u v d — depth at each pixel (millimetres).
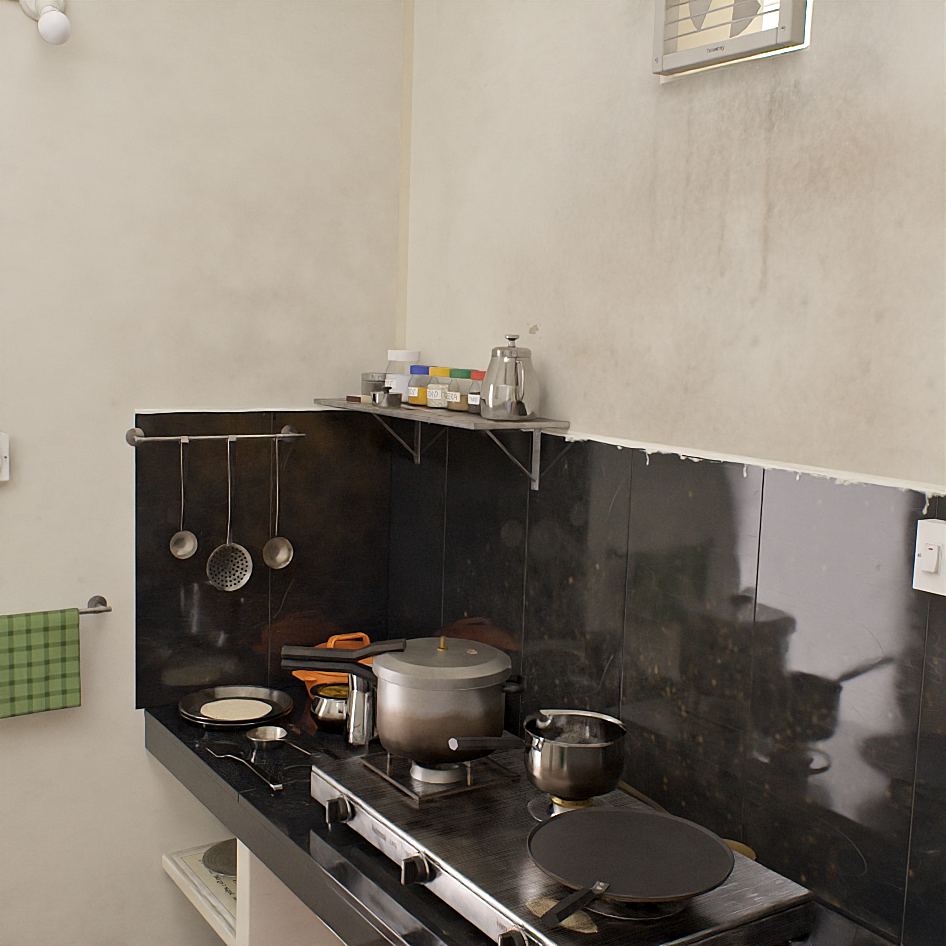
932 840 1609
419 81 2655
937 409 1581
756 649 1865
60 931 2515
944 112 1555
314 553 2736
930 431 1591
